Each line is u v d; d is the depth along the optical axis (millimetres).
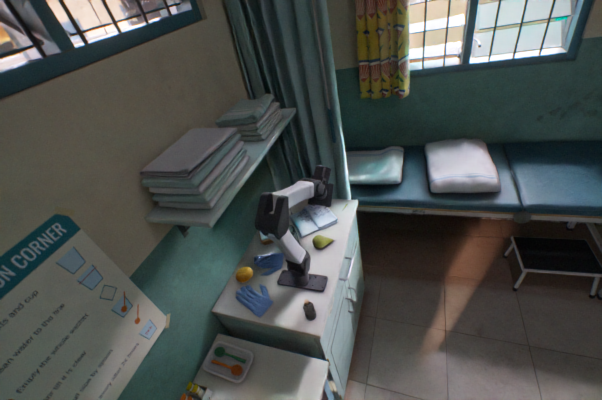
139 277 858
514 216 1465
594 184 1436
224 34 1169
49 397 654
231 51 1218
